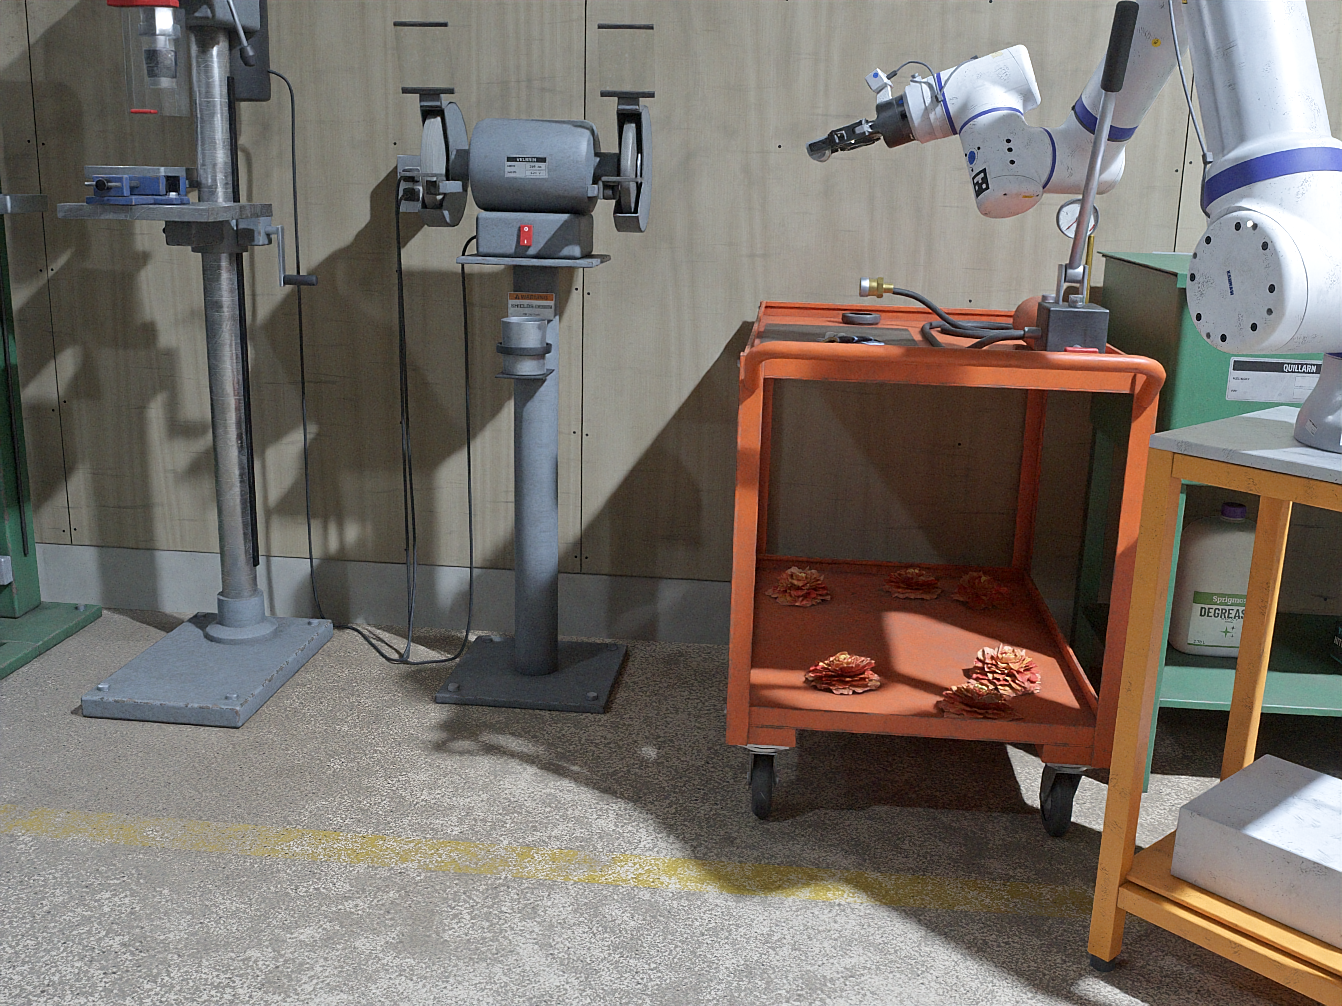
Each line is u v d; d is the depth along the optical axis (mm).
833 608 2552
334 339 2815
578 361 2773
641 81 2619
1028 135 1923
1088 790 2244
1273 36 1395
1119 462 2710
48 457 2951
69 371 2895
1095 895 1710
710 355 2741
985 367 1836
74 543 2997
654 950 1750
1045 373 1829
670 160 2652
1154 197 2574
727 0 2565
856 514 2793
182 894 1849
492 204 2411
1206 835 1638
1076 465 2720
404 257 2756
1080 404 2689
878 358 1756
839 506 2793
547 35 2616
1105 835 1686
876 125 2010
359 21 2646
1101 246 2608
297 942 1744
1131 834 1676
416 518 2896
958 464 2745
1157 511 1565
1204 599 2383
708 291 2709
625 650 2800
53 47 2721
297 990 1641
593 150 2389
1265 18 1399
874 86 1992
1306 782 1736
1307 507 2693
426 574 2928
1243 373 2039
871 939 1788
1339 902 1517
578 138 2347
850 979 1697
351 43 2658
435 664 2740
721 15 2573
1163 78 1824
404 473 2699
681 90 2616
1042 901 1891
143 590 3009
